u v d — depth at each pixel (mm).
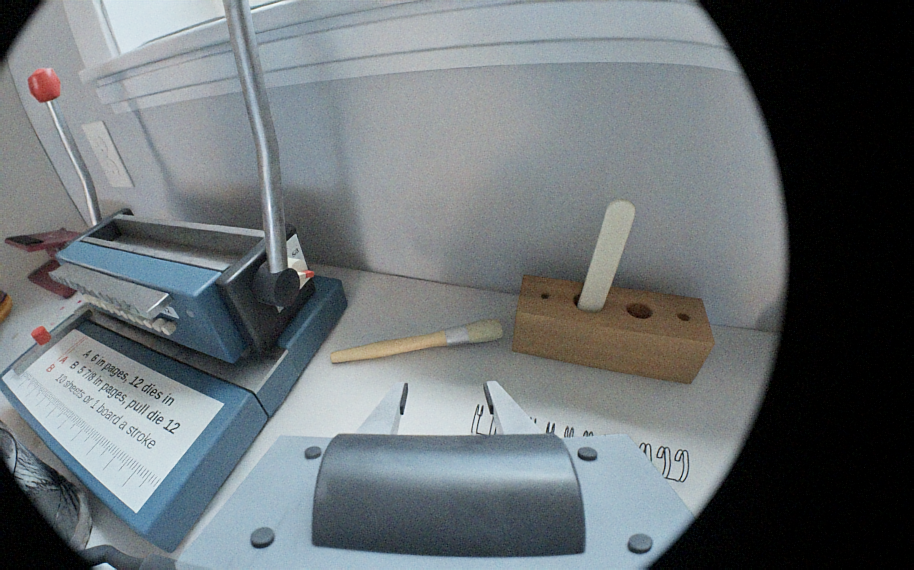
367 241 421
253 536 83
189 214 545
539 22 217
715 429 219
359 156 357
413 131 319
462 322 353
